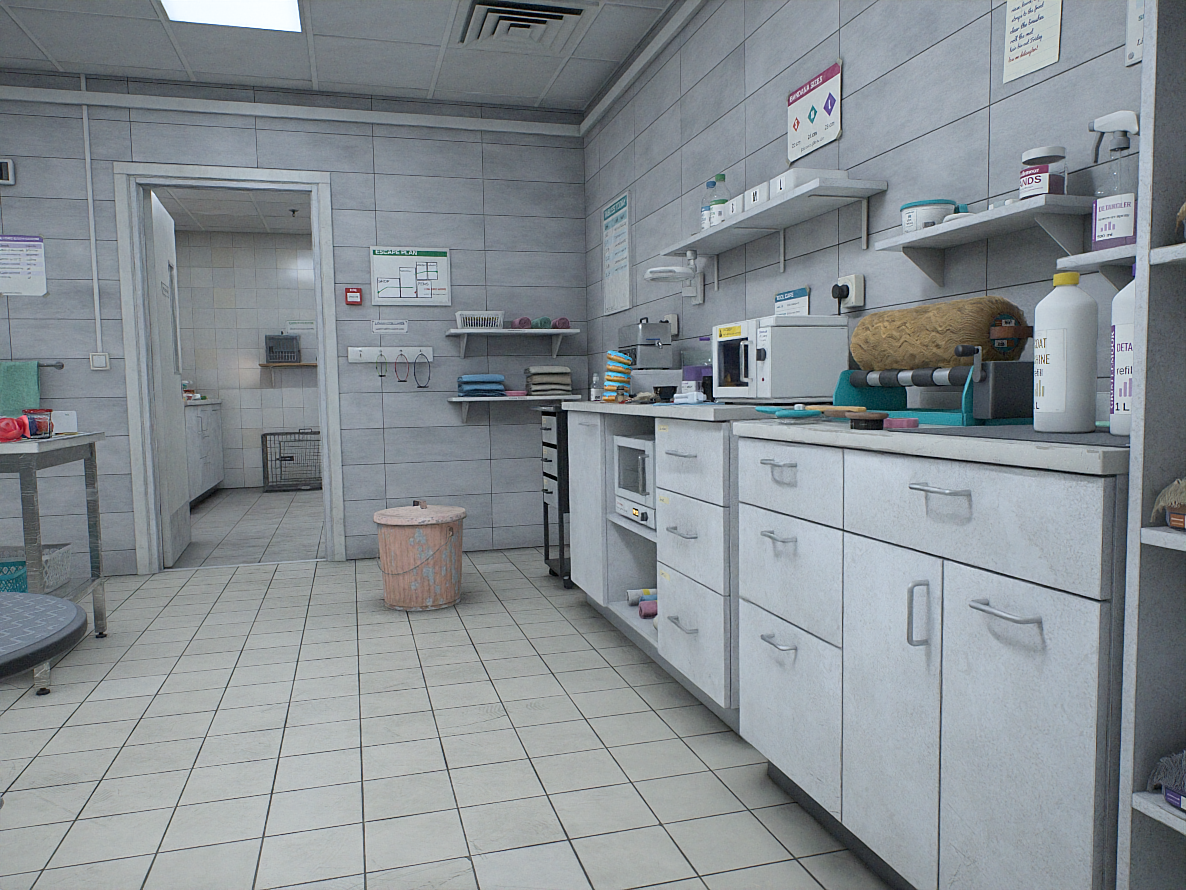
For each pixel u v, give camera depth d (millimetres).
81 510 4398
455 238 4816
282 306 8610
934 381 1727
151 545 4500
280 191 4591
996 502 1187
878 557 1460
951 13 1969
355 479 4759
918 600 1361
